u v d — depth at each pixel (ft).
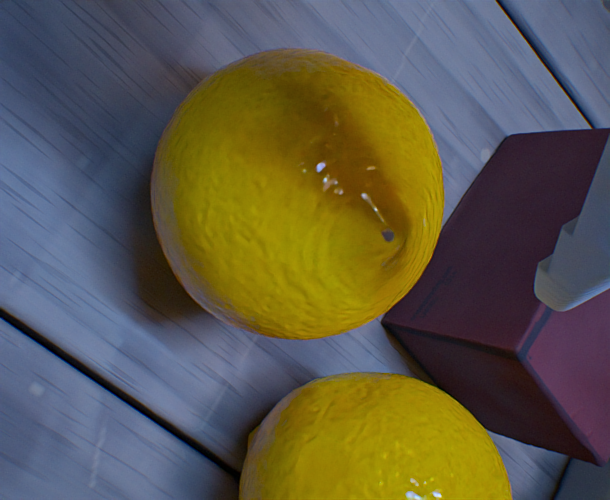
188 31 0.771
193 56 0.775
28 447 0.718
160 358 0.777
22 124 0.697
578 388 0.823
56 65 0.709
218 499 0.820
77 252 0.729
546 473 1.072
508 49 0.987
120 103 0.741
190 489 0.803
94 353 0.743
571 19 1.041
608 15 1.077
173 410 0.788
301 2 0.833
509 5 0.989
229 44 0.794
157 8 0.753
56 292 0.722
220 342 0.809
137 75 0.748
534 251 0.844
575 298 0.496
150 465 0.779
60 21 0.708
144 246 0.762
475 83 0.963
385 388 0.727
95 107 0.729
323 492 0.665
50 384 0.724
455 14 0.940
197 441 0.810
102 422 0.751
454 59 0.944
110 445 0.757
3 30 0.684
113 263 0.747
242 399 0.827
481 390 0.892
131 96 0.746
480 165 0.976
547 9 1.017
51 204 0.714
